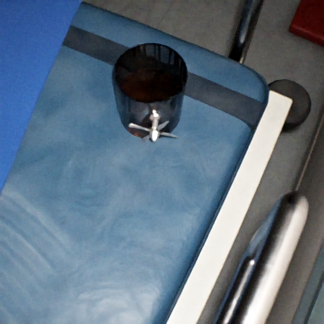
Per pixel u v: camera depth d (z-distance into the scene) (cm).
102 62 68.5
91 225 59.0
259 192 145.7
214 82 67.6
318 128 142.7
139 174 61.8
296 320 54.5
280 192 145.9
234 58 72.8
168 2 174.2
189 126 64.8
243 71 68.8
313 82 162.3
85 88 66.6
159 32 71.3
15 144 62.8
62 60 68.4
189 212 60.2
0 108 64.7
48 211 59.5
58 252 57.5
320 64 165.5
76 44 69.4
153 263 57.5
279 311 79.9
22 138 63.2
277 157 150.5
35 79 66.8
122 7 172.6
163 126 57.1
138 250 58.1
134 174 61.8
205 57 69.6
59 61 68.4
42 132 63.8
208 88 67.0
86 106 65.5
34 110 65.1
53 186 60.8
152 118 59.2
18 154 62.4
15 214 59.1
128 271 56.9
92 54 68.8
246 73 68.7
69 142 63.3
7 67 67.5
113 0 173.9
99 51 69.0
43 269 56.5
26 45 69.0
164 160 62.7
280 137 153.3
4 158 61.9
